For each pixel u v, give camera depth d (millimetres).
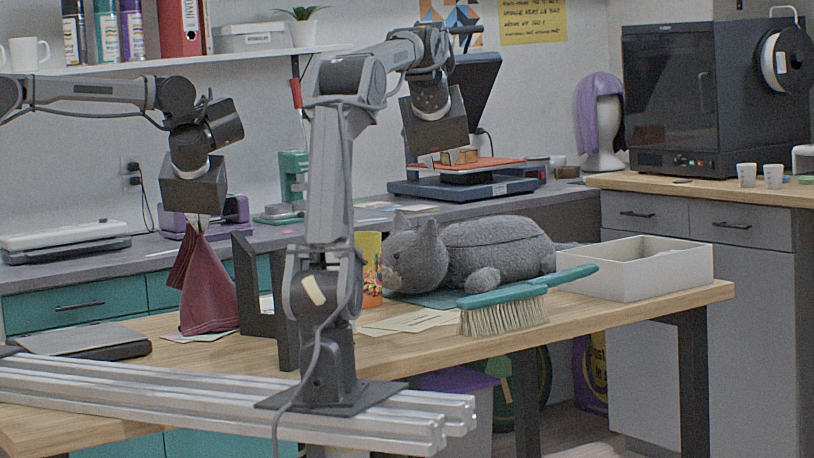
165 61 3609
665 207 3723
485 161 4015
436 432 1448
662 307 2166
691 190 3575
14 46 3458
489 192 3889
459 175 3993
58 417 1698
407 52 1790
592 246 2338
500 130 4486
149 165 3820
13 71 3478
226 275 2180
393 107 4250
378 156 4236
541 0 4532
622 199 3883
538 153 4582
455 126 2000
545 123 4587
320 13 4078
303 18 3924
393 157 4267
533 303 2050
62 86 1908
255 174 4008
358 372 1861
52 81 1901
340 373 1518
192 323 2138
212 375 1712
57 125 3659
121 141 3767
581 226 4714
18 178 3611
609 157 4423
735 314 3533
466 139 2032
